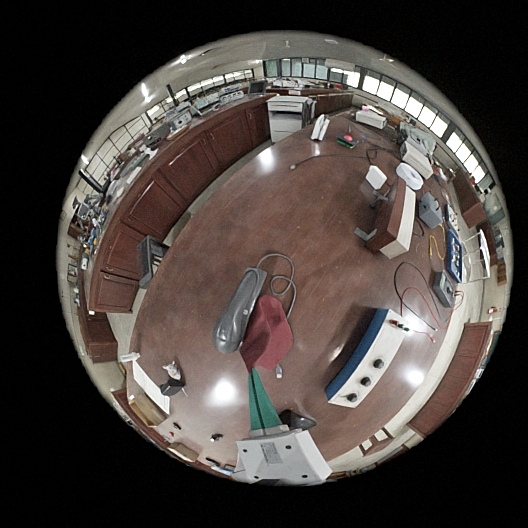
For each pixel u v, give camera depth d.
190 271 0.393
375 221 0.412
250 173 0.492
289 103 0.915
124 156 0.938
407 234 0.290
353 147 0.551
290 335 0.332
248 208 0.444
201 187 1.464
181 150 0.884
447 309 0.313
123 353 0.901
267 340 0.269
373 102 2.240
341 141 0.542
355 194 0.455
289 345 0.325
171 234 1.438
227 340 0.239
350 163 0.507
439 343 0.274
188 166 1.099
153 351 0.308
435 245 0.396
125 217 0.715
